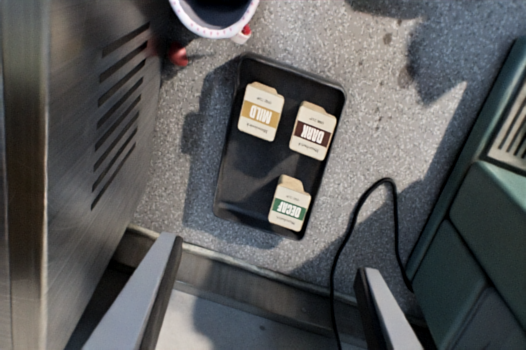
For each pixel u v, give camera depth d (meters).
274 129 0.460
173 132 0.517
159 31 0.412
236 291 0.558
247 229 0.575
